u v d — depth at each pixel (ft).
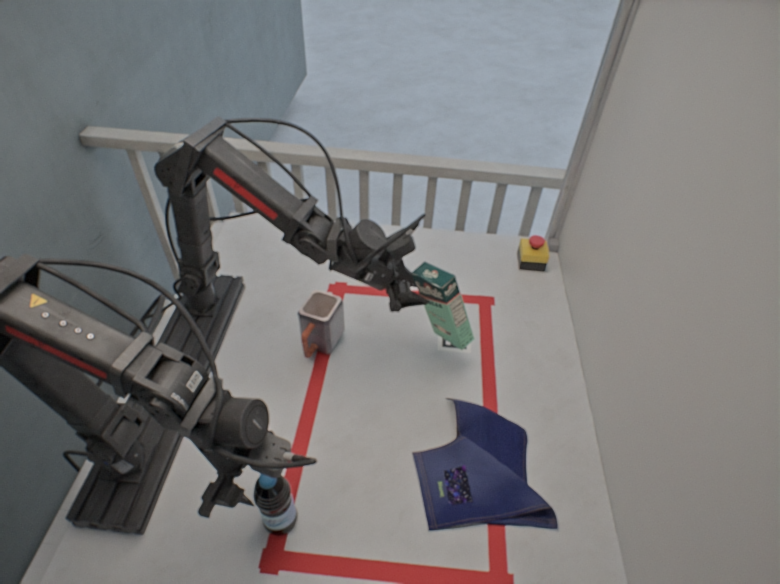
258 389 3.377
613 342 3.098
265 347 3.626
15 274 1.868
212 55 8.072
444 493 2.910
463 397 3.396
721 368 2.007
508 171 5.024
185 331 3.530
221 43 8.348
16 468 4.838
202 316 3.632
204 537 2.709
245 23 9.248
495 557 2.696
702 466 2.072
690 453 2.168
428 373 3.522
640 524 2.547
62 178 5.062
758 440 1.758
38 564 2.587
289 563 2.636
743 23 2.043
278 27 11.084
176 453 3.019
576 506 2.906
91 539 2.676
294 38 12.345
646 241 2.769
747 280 1.895
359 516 2.822
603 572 2.662
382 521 2.807
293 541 2.715
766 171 1.838
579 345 3.707
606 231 3.371
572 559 2.703
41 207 4.824
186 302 3.651
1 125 4.265
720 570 1.892
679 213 2.440
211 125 2.660
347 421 3.236
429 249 4.450
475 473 2.959
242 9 9.041
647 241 2.757
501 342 3.742
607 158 3.465
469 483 2.913
